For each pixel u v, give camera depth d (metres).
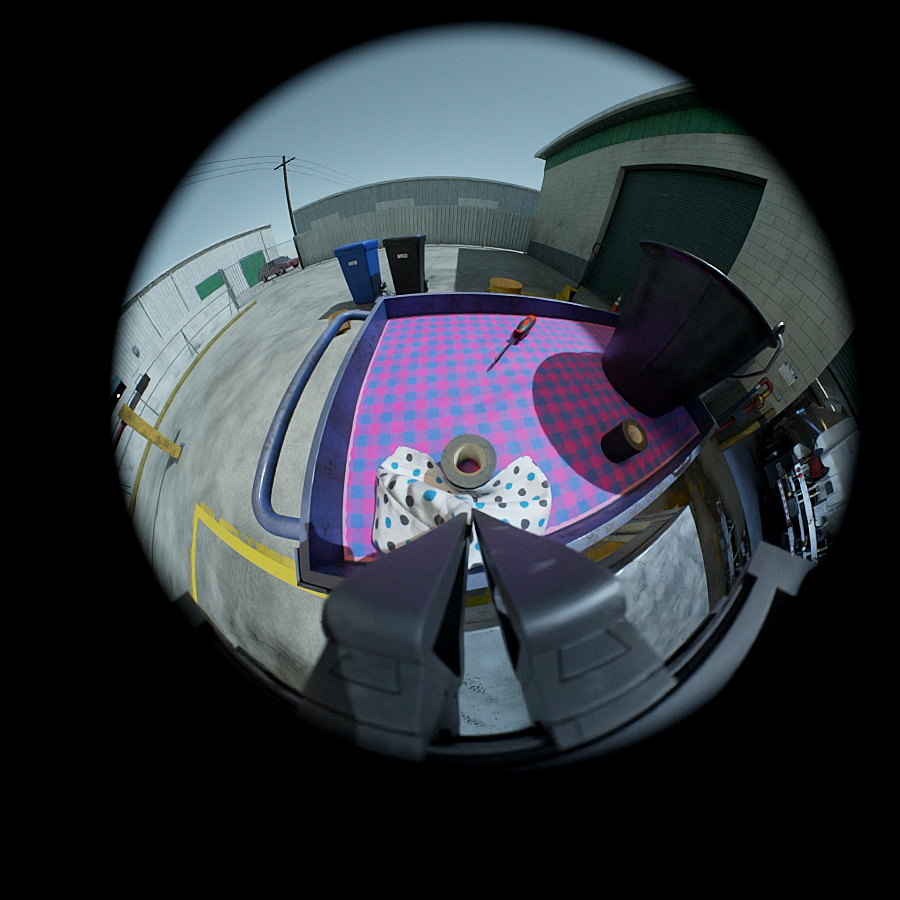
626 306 0.246
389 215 5.008
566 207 3.760
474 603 0.481
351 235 5.174
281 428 0.125
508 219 6.078
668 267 0.126
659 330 0.178
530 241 6.937
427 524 0.090
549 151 2.744
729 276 0.706
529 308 0.426
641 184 1.306
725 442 1.067
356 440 0.182
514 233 6.712
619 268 2.987
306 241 4.299
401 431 0.200
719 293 0.077
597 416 0.254
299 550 0.063
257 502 0.067
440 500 0.087
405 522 0.096
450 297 0.362
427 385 0.250
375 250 1.613
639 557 0.103
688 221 0.954
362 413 0.206
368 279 1.707
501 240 6.979
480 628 0.070
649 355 0.209
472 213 5.728
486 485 0.144
